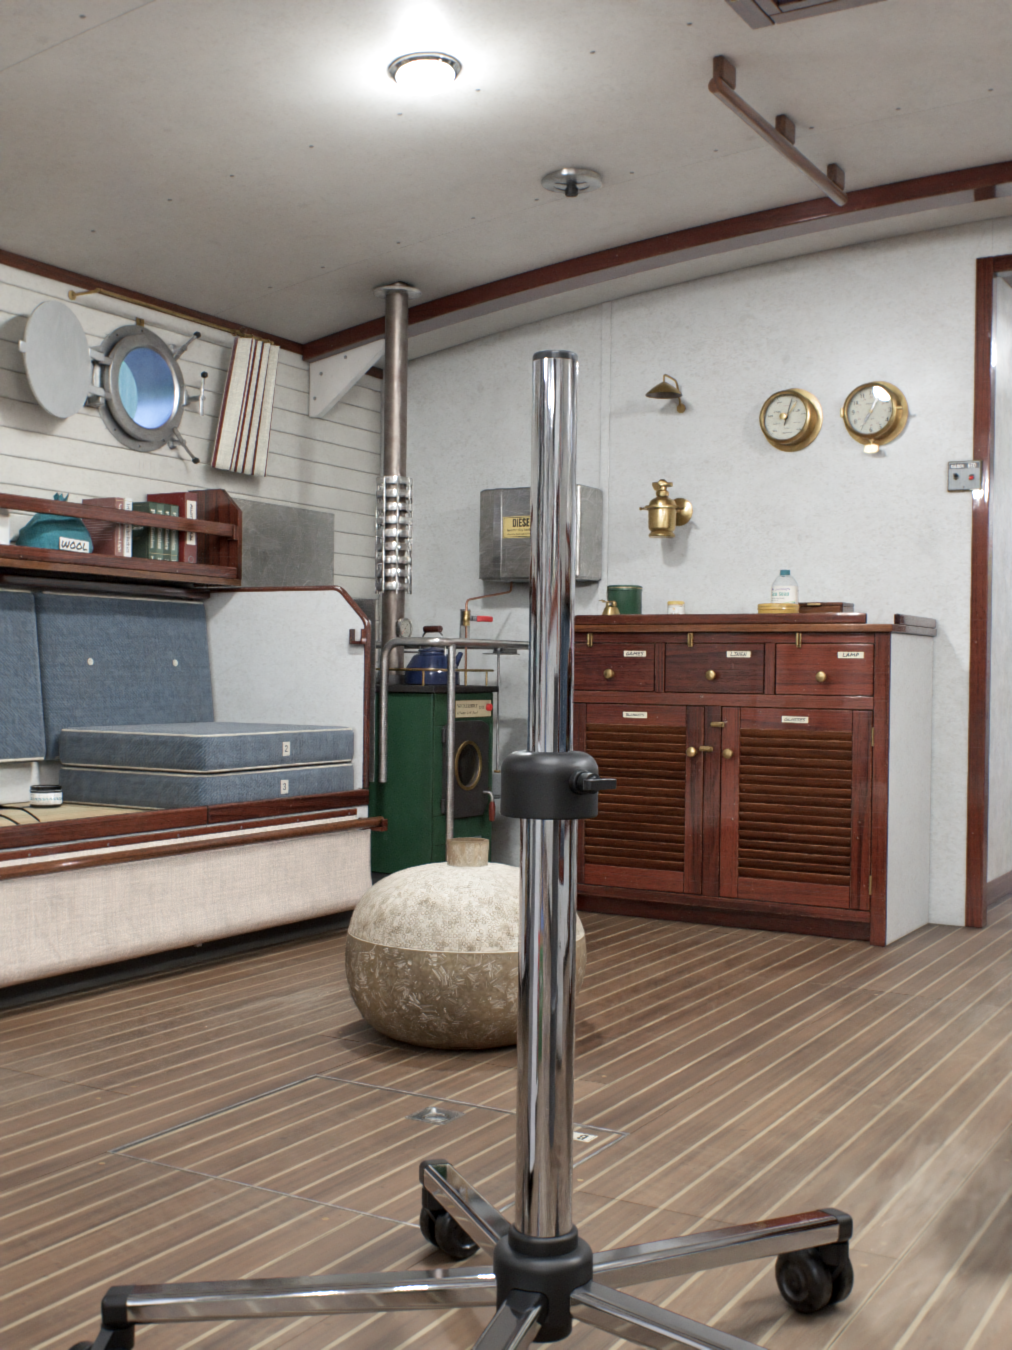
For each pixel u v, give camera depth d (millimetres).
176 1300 1409
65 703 3909
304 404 4918
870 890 3943
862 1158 2209
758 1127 2354
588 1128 2341
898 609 4360
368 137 3422
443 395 5162
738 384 4610
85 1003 3152
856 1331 1627
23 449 3902
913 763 4146
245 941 3760
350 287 4435
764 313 4566
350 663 4170
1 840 3043
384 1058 2740
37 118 3167
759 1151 2236
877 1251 1854
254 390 4484
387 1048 2812
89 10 2760
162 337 4340
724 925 4222
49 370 3819
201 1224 1914
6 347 3848
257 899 3653
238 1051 2776
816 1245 1622
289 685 4280
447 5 2836
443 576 5164
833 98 3343
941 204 3921
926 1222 1954
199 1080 2578
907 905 4118
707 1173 2134
